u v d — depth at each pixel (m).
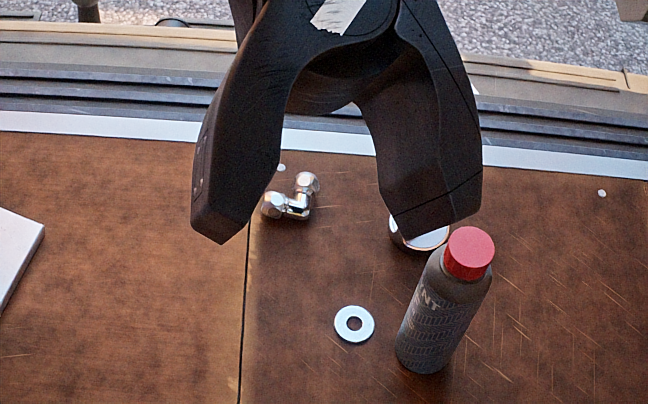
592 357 0.760
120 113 0.869
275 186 0.825
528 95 1.040
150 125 0.846
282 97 0.328
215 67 1.007
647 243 0.838
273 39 0.330
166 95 0.888
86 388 0.692
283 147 0.849
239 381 0.726
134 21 1.687
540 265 0.809
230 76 0.325
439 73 0.347
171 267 0.765
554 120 0.937
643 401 0.740
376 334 0.752
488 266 0.627
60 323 0.721
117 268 0.758
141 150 0.830
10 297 0.728
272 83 0.327
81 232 0.773
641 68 1.786
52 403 0.680
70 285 0.742
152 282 0.754
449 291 0.617
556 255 0.818
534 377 0.744
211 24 1.214
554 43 1.789
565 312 0.784
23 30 1.009
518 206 0.844
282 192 0.822
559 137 0.924
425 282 0.635
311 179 0.803
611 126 0.944
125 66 0.911
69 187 0.798
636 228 0.847
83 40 1.007
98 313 0.731
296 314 0.754
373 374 0.731
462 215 0.351
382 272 0.787
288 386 0.716
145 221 0.788
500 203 0.844
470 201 0.352
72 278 0.746
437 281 0.621
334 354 0.737
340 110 0.902
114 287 0.747
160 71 0.911
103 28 1.025
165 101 0.884
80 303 0.734
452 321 0.645
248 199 0.326
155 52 1.011
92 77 0.891
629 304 0.796
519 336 0.765
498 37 1.776
